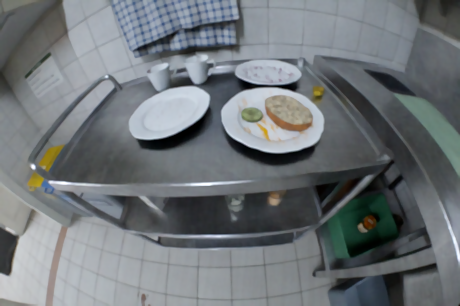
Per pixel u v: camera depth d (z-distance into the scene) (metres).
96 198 0.658
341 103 0.347
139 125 0.346
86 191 0.258
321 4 0.409
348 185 0.734
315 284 0.665
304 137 0.265
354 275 0.364
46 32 0.347
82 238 0.931
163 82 0.457
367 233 0.606
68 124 0.808
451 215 0.098
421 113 0.284
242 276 0.772
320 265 0.736
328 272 0.545
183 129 0.306
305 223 0.494
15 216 0.791
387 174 0.806
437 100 0.345
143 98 0.471
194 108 0.374
